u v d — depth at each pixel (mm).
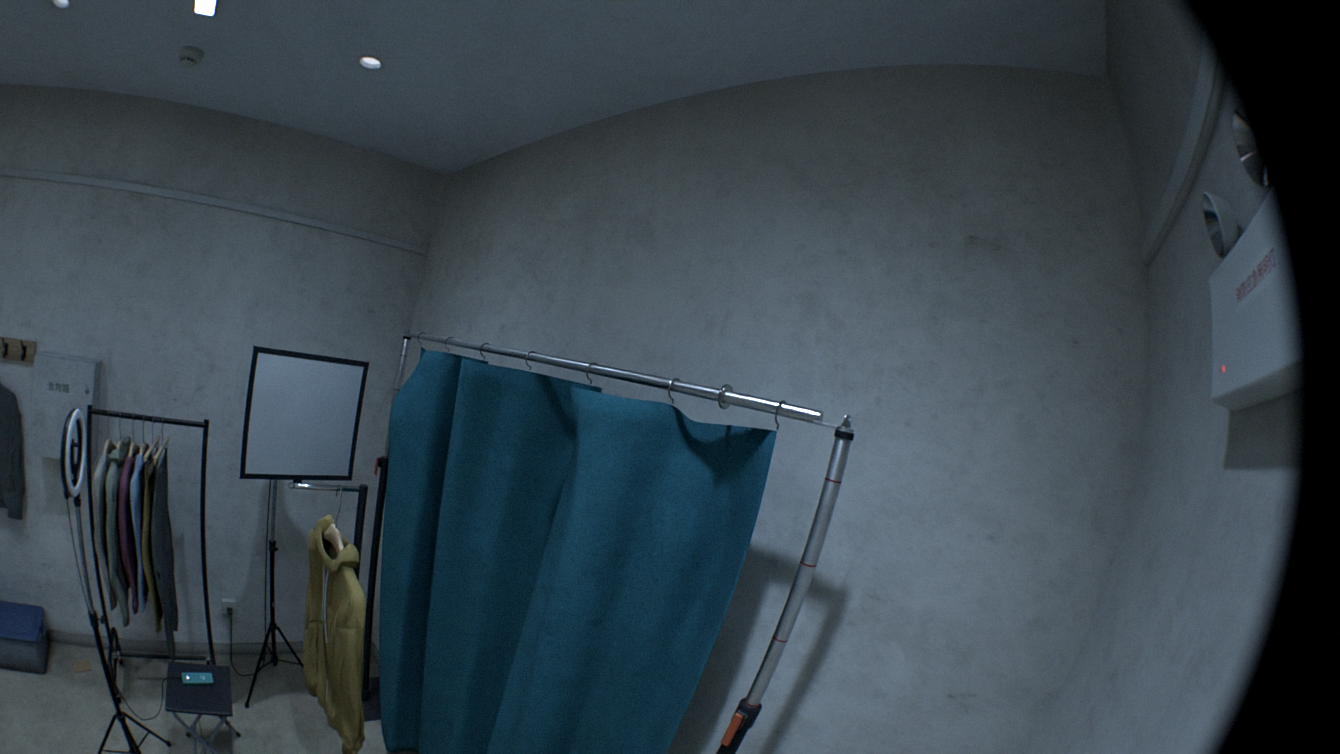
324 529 1329
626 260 1475
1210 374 150
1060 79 443
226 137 1780
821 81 971
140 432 1797
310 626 1390
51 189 1238
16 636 1086
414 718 1904
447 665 1509
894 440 838
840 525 908
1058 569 507
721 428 1001
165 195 1650
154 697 1564
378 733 2022
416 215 2515
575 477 1064
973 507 683
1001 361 662
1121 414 431
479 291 2116
